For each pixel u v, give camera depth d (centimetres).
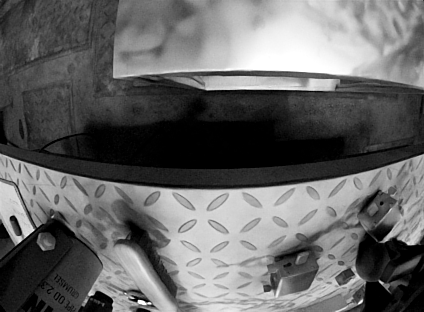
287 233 14.0
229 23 14.6
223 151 100.7
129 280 14.7
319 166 16.4
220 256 14.1
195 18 14.4
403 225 15.8
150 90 94.3
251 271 14.7
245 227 13.7
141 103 95.4
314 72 15.4
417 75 15.9
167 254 13.9
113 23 87.5
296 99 98.5
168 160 100.3
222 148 100.5
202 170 16.7
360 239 15.1
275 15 14.6
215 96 96.6
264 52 15.0
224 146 100.4
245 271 14.6
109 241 13.7
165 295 11.0
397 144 106.5
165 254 13.9
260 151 101.5
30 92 89.0
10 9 72.6
